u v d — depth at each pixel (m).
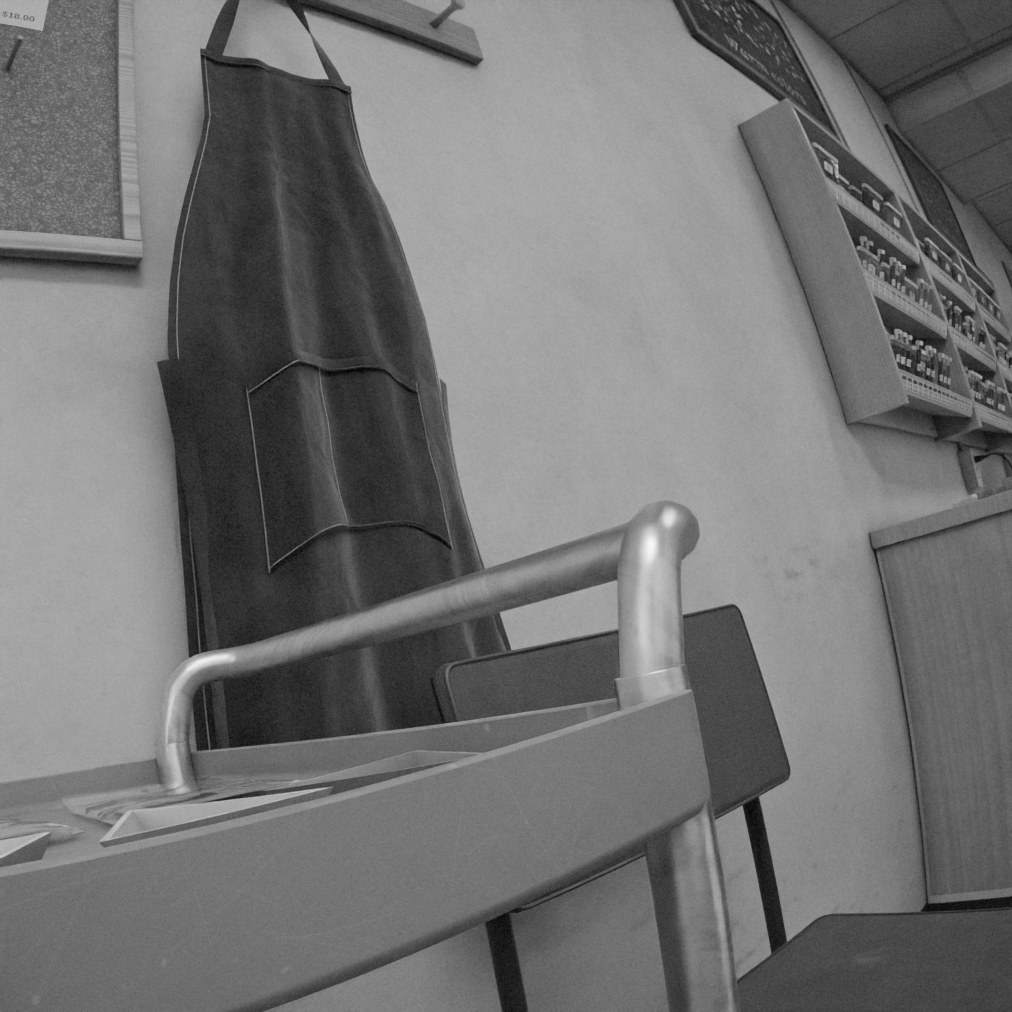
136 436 0.679
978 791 1.391
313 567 0.691
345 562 0.726
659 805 0.243
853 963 0.640
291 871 0.165
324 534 0.706
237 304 0.725
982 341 2.503
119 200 0.701
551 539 0.958
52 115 0.672
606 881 0.888
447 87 1.066
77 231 0.668
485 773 0.204
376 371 0.786
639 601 0.276
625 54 1.474
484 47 1.157
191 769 0.558
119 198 0.701
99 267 0.689
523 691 0.677
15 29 0.660
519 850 0.204
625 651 0.276
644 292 1.229
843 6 2.719
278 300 0.728
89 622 0.619
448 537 0.792
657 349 1.207
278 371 0.712
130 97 0.723
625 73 1.441
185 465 0.669
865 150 2.643
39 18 0.678
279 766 0.476
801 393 1.516
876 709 1.431
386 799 0.184
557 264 1.104
